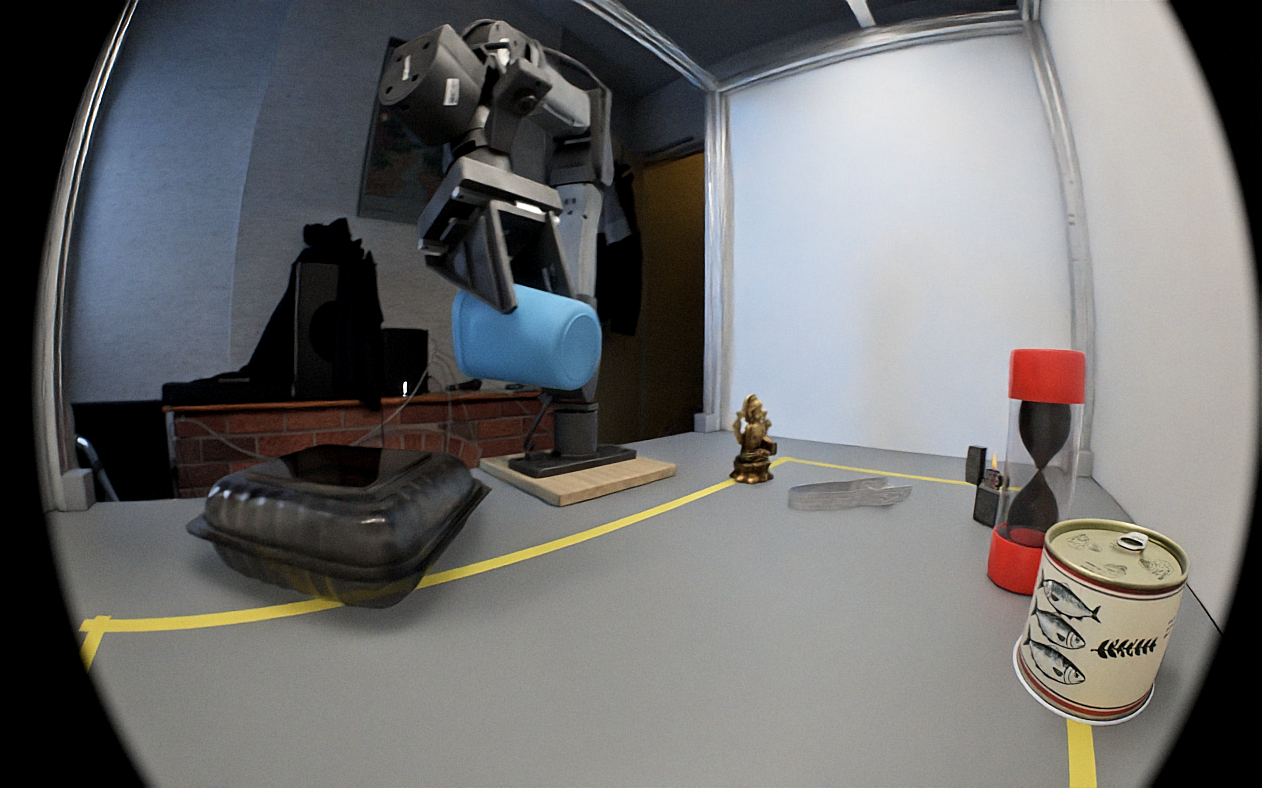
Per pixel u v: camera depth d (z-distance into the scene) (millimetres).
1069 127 445
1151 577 92
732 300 1024
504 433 1784
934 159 679
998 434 620
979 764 105
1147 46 128
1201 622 80
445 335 1772
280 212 1182
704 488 555
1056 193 510
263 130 1066
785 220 920
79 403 564
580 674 201
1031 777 85
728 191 1020
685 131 2656
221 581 191
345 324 1248
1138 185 234
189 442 830
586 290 569
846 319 834
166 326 997
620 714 173
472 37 311
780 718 166
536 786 126
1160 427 217
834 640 222
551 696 181
